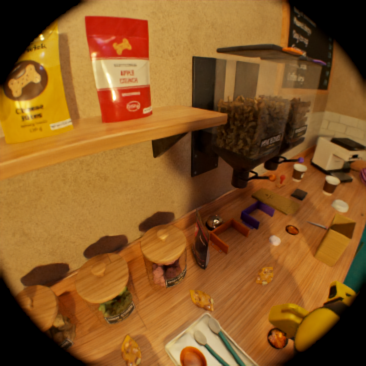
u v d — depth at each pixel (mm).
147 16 370
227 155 500
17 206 362
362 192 991
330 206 888
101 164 454
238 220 818
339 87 1236
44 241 433
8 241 371
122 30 285
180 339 424
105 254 454
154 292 541
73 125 324
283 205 877
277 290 534
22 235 390
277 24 637
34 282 451
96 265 392
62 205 431
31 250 417
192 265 624
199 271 604
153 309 495
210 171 746
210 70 527
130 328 448
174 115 379
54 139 251
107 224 538
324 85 1162
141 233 643
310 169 1259
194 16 434
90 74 357
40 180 377
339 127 1336
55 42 229
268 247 684
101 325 449
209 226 770
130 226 598
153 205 624
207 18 458
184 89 515
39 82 232
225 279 577
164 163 580
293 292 523
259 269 603
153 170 564
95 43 266
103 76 290
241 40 564
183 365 363
